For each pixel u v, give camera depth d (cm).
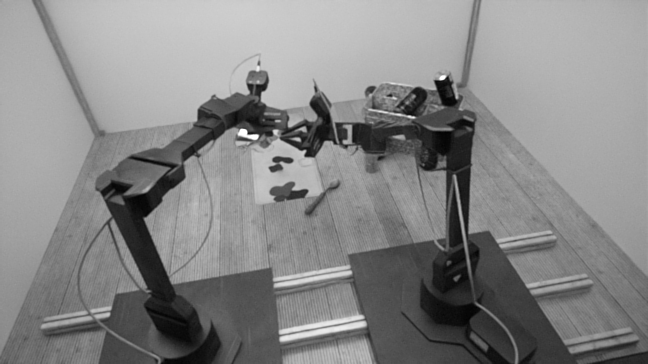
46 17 139.5
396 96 159.3
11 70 119.0
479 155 145.3
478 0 160.8
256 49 159.5
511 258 110.9
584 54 113.7
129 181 65.0
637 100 99.6
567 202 125.6
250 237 121.9
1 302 100.7
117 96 161.5
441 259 85.7
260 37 157.1
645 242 103.4
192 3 146.1
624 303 99.1
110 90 159.7
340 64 168.8
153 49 153.2
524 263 109.5
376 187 135.5
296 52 162.8
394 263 107.2
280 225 124.9
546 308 99.2
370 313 96.6
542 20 128.2
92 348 97.8
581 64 115.3
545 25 127.2
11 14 123.2
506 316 88.1
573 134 122.5
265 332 94.4
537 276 106.2
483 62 165.9
